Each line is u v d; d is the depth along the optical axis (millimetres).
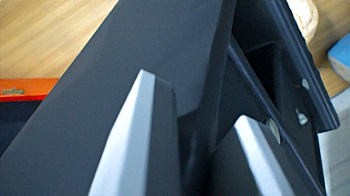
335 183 635
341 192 619
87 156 88
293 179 54
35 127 134
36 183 95
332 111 306
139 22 158
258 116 171
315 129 294
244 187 58
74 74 159
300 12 521
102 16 462
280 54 257
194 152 65
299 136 240
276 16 243
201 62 89
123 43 148
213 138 81
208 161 75
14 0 414
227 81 147
